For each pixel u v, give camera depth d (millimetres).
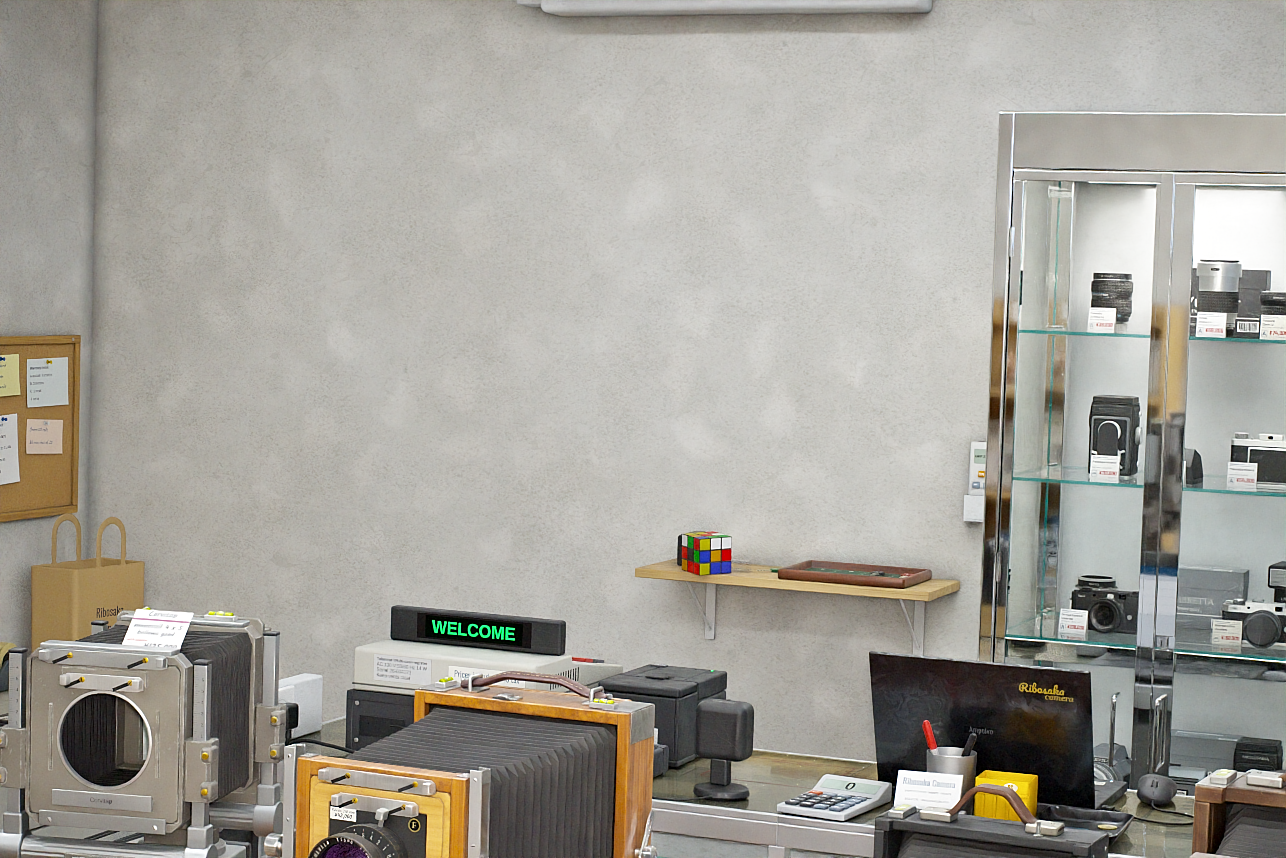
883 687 3584
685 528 5052
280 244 5400
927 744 3591
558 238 5135
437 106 5233
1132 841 3407
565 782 2276
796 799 3524
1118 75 4661
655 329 5059
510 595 5217
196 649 2248
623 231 5077
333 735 3996
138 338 5557
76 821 2197
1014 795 2217
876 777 3798
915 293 4838
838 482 4918
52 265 5459
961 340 4805
